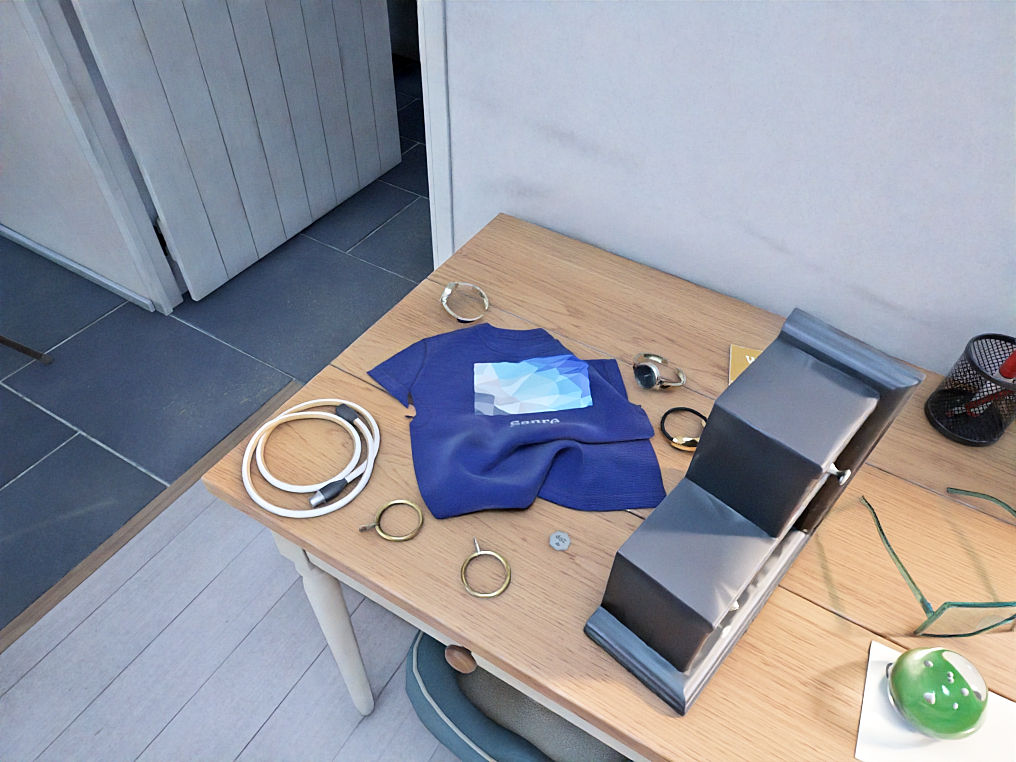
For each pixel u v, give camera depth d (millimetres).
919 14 652
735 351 852
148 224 1779
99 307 1941
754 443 501
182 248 1846
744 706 570
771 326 894
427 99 1002
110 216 1725
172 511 1512
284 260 2125
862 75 706
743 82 768
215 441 1646
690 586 513
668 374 826
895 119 716
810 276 873
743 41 742
